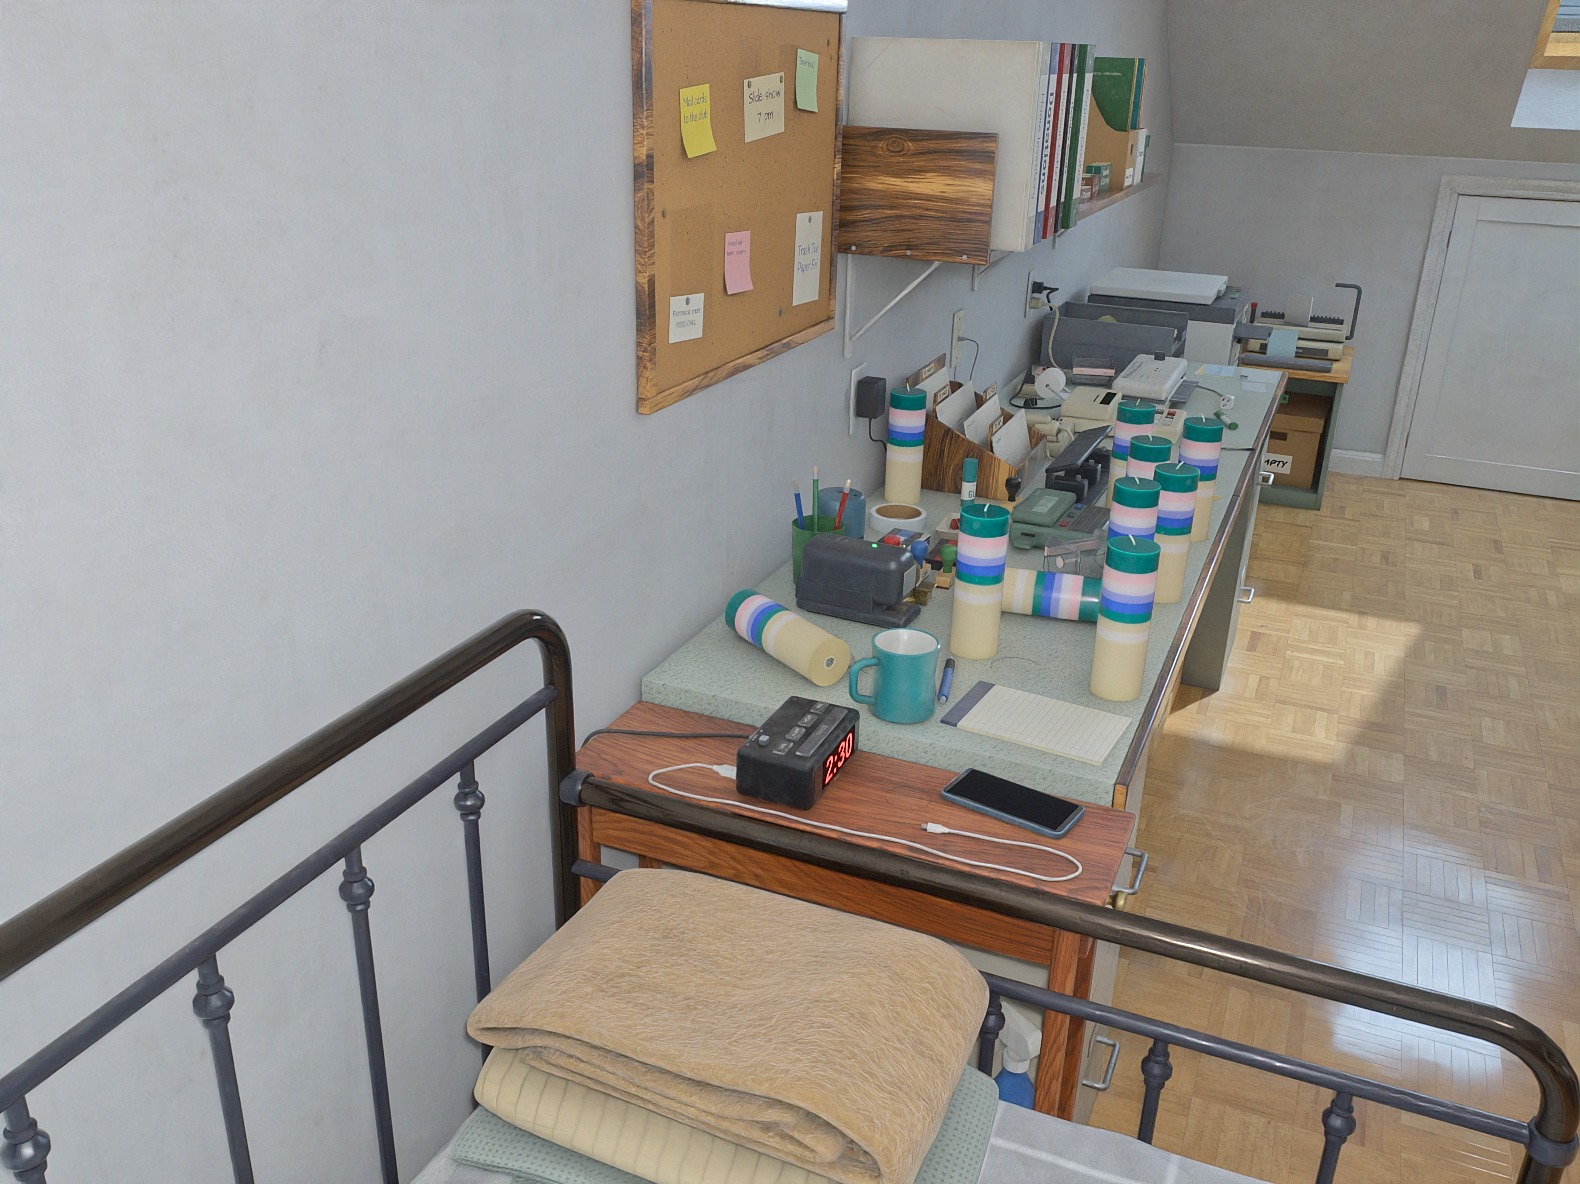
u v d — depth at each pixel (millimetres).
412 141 1164
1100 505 2429
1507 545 4584
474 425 1319
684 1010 1176
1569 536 4689
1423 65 4460
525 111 1307
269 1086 1207
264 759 1128
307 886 1208
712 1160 1138
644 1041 1131
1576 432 4985
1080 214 2593
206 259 980
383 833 1298
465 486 1323
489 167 1270
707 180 1652
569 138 1385
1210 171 5164
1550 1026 2292
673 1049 1123
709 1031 1149
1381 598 4100
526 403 1396
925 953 1239
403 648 1277
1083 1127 1294
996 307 3117
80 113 866
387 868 1314
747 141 1733
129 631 975
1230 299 3741
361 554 1197
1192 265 5307
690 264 1649
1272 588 4153
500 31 1250
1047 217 2165
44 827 936
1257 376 3439
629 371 1584
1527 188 4763
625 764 1555
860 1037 1134
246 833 1123
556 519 1491
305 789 1182
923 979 1212
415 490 1252
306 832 1194
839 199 2050
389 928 1334
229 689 1077
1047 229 2173
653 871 1378
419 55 1153
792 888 1489
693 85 1578
